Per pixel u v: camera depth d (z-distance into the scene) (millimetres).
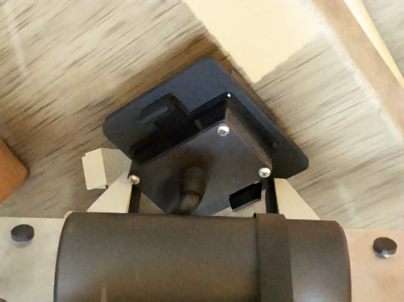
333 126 253
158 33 258
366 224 268
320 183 266
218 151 233
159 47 260
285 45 245
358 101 246
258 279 174
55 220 208
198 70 230
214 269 174
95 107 281
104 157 272
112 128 250
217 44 253
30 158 304
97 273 174
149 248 177
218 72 230
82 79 277
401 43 940
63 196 308
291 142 246
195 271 174
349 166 259
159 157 238
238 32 248
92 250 176
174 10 252
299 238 180
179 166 239
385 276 191
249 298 173
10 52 282
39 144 299
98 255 176
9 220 207
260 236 178
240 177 239
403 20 926
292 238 180
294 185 270
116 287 174
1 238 201
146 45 262
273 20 242
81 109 284
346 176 261
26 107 292
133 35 261
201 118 236
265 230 180
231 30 248
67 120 288
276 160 250
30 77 284
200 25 251
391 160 253
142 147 251
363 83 243
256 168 236
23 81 286
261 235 178
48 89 284
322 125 255
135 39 262
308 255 176
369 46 260
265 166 235
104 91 276
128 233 180
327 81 246
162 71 264
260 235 178
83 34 268
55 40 273
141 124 247
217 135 229
